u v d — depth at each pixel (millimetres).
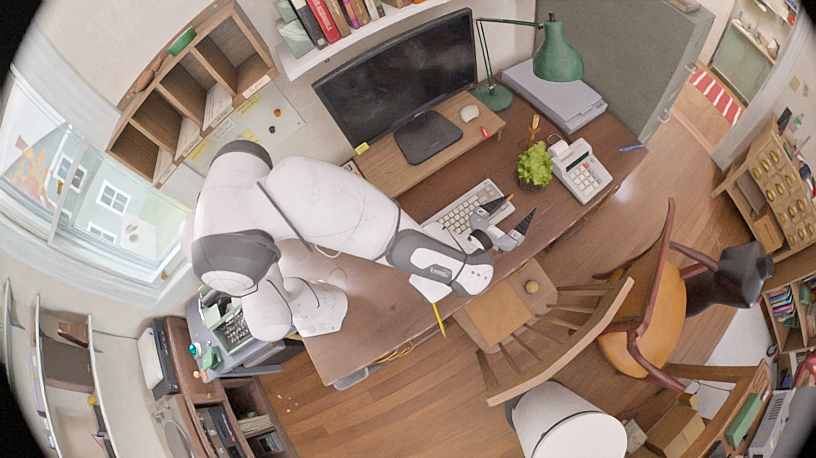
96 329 697
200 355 946
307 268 941
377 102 685
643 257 808
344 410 1388
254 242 269
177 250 914
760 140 710
